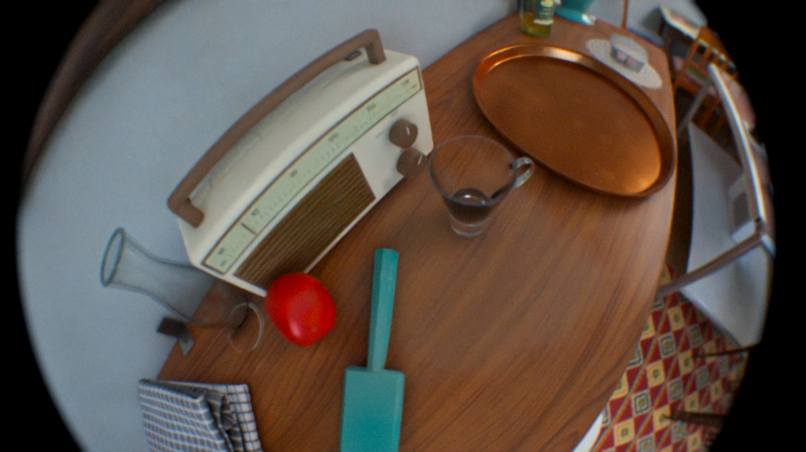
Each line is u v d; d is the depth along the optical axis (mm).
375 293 225
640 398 644
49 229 85
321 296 206
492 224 251
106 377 172
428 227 263
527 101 308
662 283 811
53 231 90
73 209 106
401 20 290
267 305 199
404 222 271
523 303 214
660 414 562
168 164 183
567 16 414
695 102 724
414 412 195
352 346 230
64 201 95
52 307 95
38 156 57
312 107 181
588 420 152
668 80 286
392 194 288
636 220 213
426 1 292
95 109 93
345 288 255
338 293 254
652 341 730
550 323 201
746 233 445
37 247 74
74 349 124
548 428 161
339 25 236
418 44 344
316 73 158
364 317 240
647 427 563
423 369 210
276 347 243
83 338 137
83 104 80
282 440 199
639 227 209
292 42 212
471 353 207
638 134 251
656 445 494
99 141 109
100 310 157
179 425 156
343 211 242
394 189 290
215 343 258
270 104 149
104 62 79
